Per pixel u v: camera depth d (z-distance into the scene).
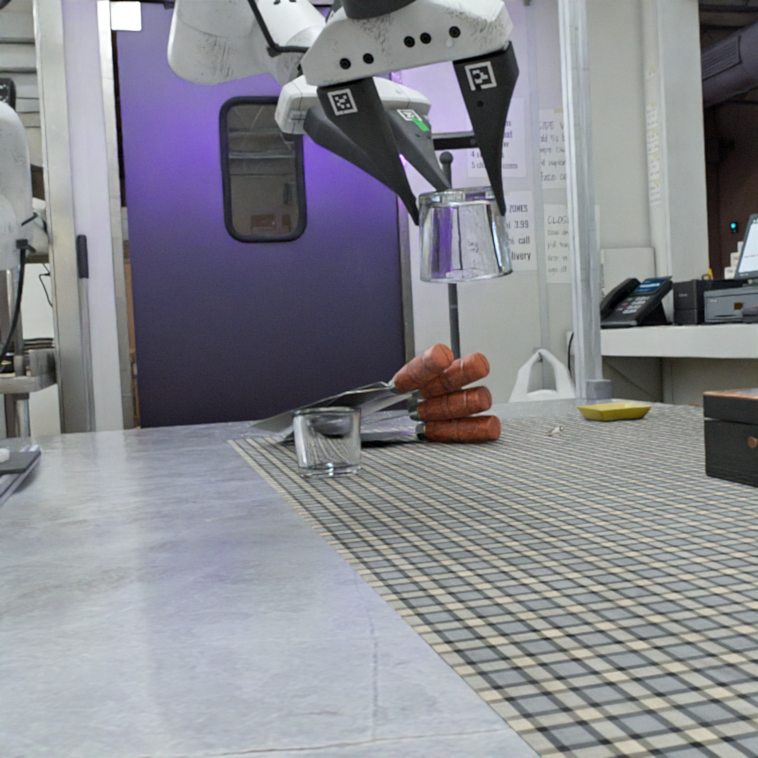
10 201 1.126
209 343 3.222
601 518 0.730
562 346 3.493
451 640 0.461
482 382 3.428
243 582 0.596
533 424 1.456
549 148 3.456
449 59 0.658
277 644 0.471
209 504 0.891
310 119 0.834
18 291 1.172
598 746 0.336
